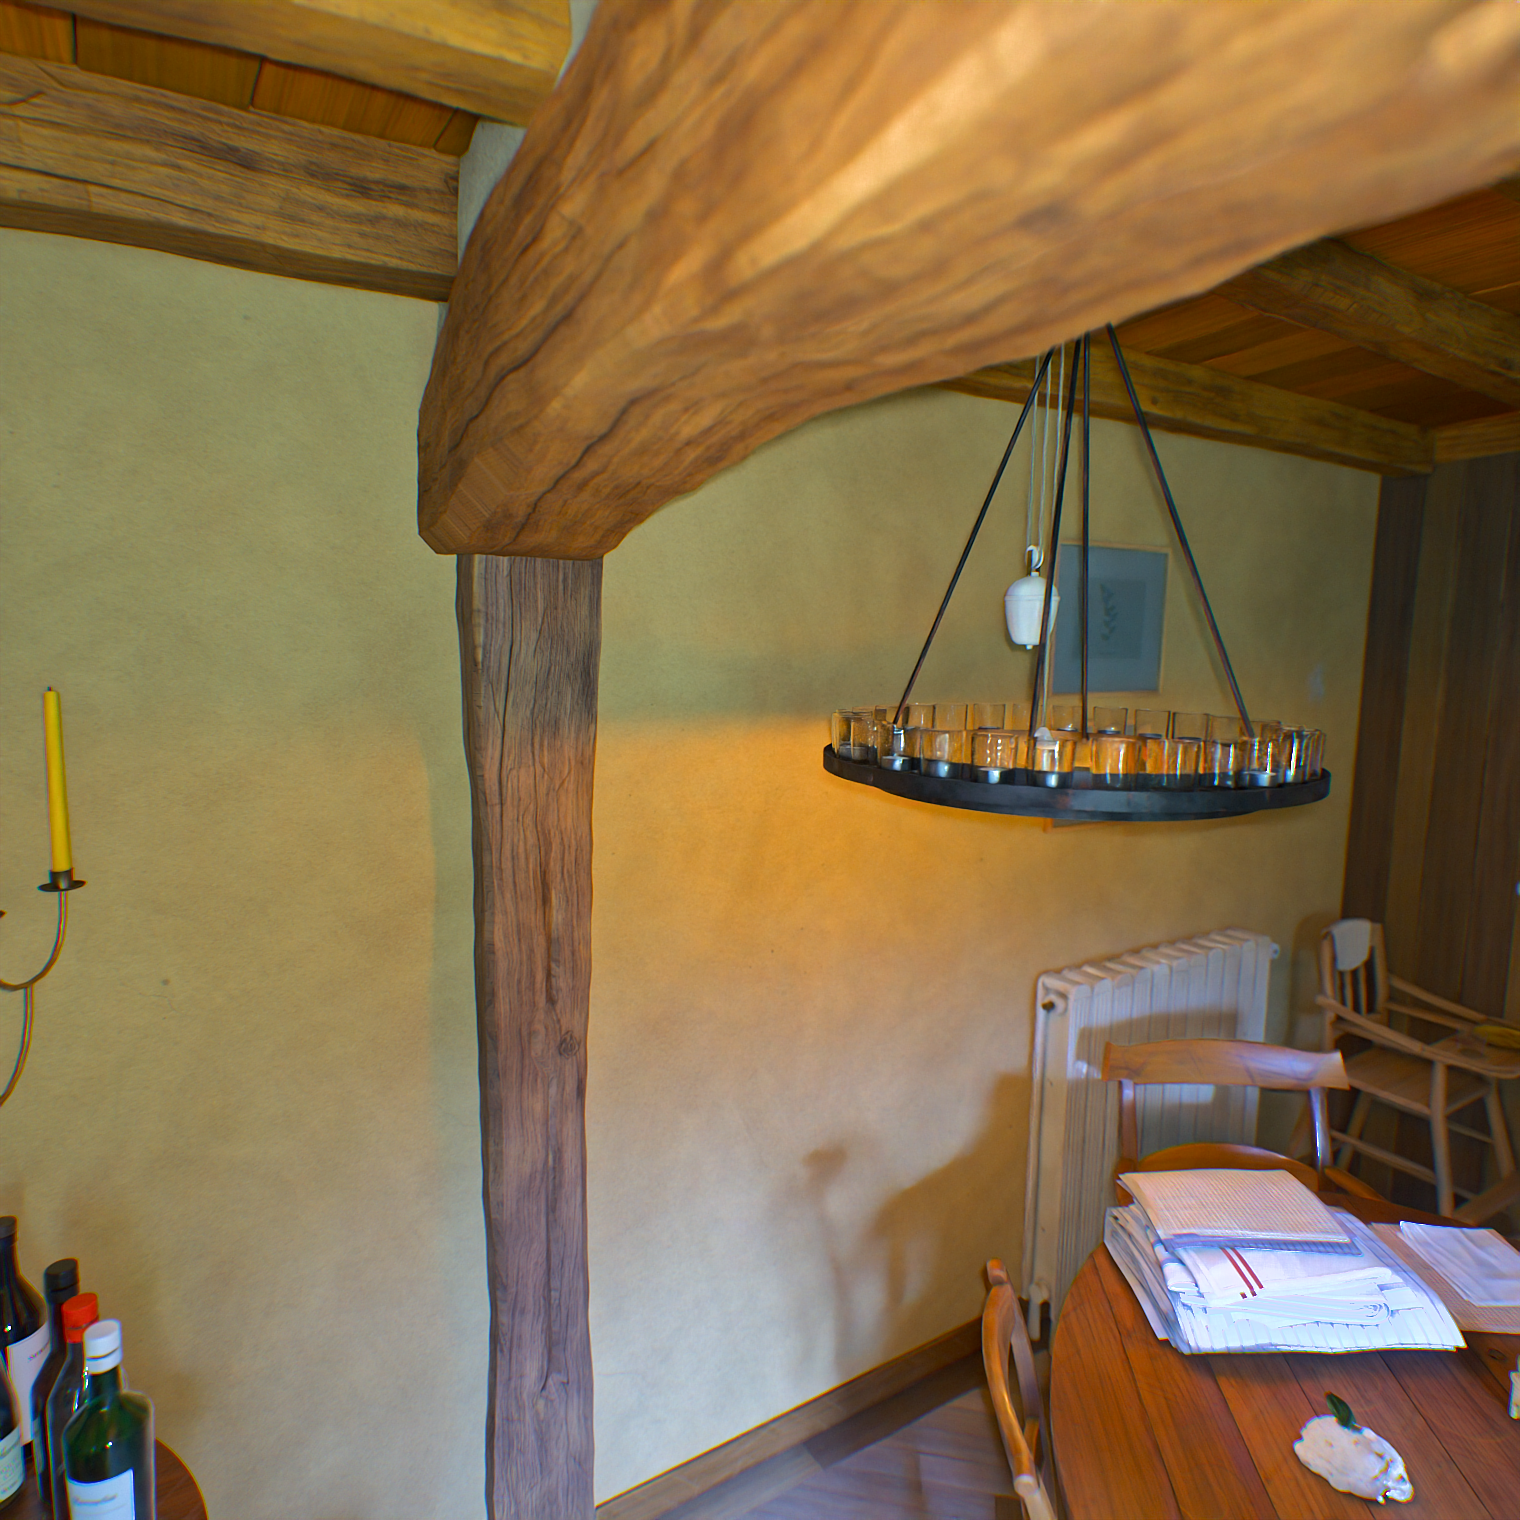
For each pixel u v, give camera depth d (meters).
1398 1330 1.536
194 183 1.243
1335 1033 3.095
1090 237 0.559
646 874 1.947
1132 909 2.803
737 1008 2.102
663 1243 2.067
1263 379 2.549
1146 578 2.655
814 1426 2.345
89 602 1.411
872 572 2.165
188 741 1.497
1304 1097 3.454
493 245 1.067
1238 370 2.470
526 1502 1.885
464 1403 1.864
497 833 1.703
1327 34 0.382
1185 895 2.934
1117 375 2.283
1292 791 1.225
